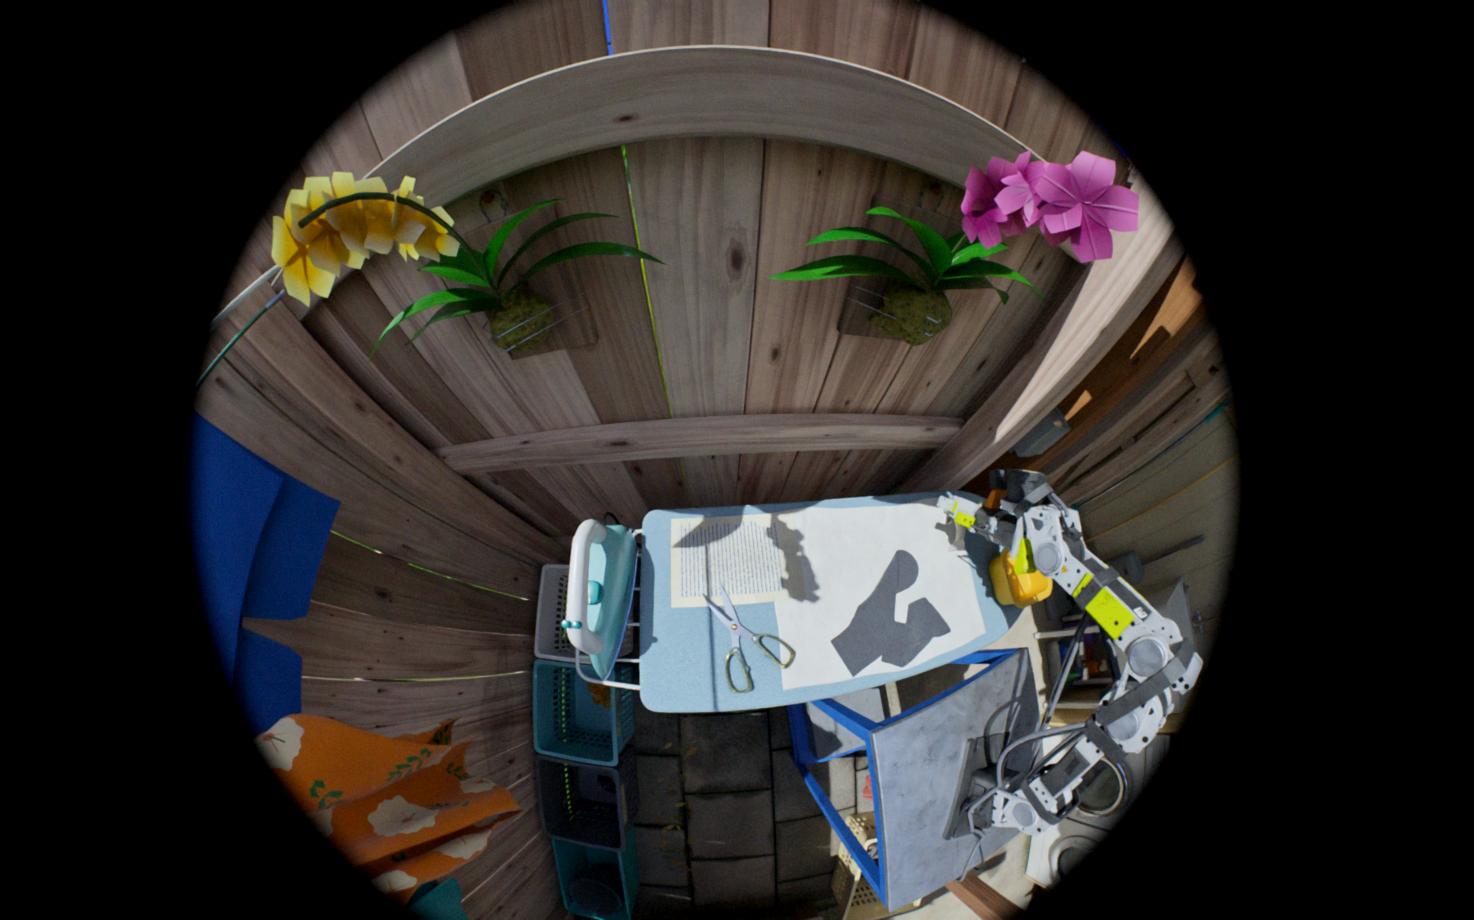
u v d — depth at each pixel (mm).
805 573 493
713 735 986
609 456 576
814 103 109
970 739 279
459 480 582
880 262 236
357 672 248
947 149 115
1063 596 1032
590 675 1103
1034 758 153
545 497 806
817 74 84
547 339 339
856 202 211
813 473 763
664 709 386
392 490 431
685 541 527
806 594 475
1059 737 554
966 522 397
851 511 549
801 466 727
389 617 371
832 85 91
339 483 291
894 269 238
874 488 873
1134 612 98
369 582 339
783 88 100
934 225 203
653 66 81
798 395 501
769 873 597
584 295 303
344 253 59
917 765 280
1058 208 53
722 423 530
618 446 548
